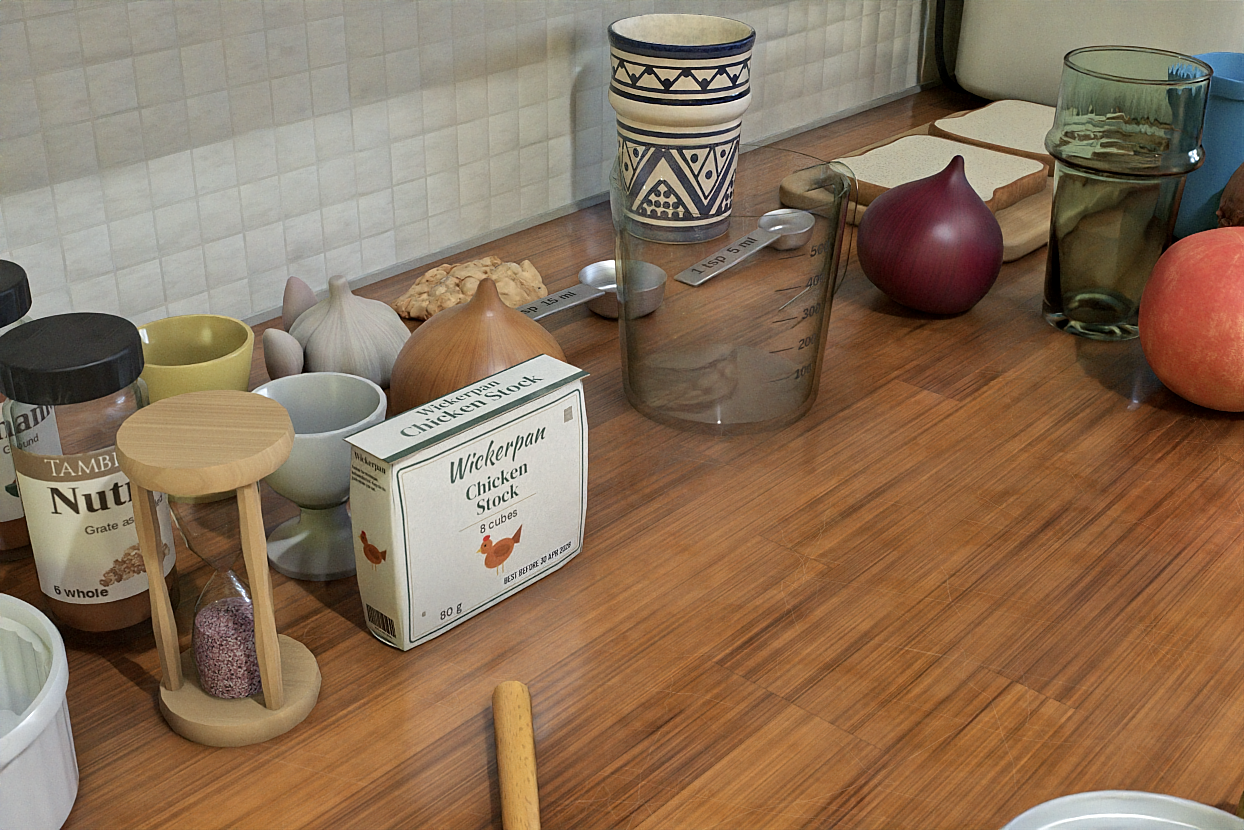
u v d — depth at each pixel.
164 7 0.614
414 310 0.705
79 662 0.462
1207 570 0.517
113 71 0.606
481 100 0.772
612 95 0.784
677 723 0.439
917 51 1.097
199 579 0.505
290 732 0.433
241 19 0.645
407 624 0.463
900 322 0.713
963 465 0.584
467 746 0.428
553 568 0.510
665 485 0.568
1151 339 0.620
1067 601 0.499
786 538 0.534
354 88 0.705
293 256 0.710
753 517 0.547
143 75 0.617
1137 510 0.554
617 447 0.595
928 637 0.479
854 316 0.719
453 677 0.458
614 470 0.578
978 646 0.475
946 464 0.585
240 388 0.545
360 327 0.622
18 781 0.369
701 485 0.568
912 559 0.522
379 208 0.742
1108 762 0.424
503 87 0.781
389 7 0.706
